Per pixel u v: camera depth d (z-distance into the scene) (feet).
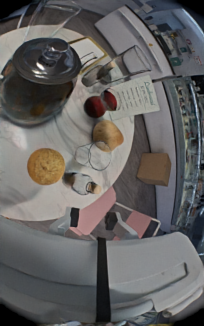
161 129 6.228
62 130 0.717
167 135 6.150
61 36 0.493
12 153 0.486
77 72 0.348
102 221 4.578
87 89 0.829
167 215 9.570
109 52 4.261
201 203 14.500
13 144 0.487
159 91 4.966
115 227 0.348
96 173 0.968
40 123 0.598
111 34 3.280
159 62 3.673
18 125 0.495
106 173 1.059
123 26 2.524
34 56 0.195
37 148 0.602
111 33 3.213
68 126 0.747
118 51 4.207
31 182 0.580
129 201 6.124
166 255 0.187
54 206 0.693
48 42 0.165
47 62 0.238
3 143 0.439
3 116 0.412
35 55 0.196
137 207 7.007
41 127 0.606
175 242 0.231
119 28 2.733
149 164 6.238
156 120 6.138
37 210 0.600
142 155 6.835
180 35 3.256
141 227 2.005
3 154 0.444
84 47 0.596
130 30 2.653
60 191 0.729
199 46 2.996
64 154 0.743
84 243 0.206
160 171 5.594
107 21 2.409
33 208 0.580
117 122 1.141
